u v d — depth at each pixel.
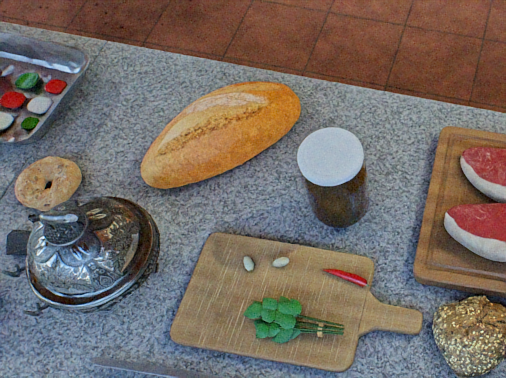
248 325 0.840
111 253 0.773
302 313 0.852
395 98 1.082
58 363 0.818
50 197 0.922
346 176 0.804
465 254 0.900
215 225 0.936
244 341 0.828
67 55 1.067
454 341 0.820
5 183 0.960
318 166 0.810
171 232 0.927
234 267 0.884
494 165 0.960
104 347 0.832
